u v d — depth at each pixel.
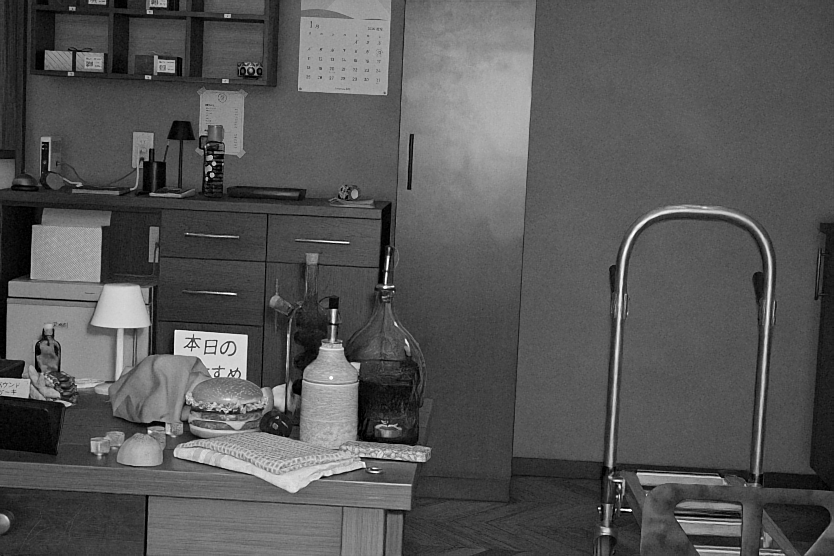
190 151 5.461
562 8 5.347
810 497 3.363
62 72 5.226
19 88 5.428
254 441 2.127
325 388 2.211
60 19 5.431
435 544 4.576
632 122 5.372
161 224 5.037
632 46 5.347
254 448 2.081
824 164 5.353
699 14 5.325
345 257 5.016
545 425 5.491
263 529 2.108
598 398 5.472
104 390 2.554
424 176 4.961
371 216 4.987
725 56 5.334
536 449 5.501
